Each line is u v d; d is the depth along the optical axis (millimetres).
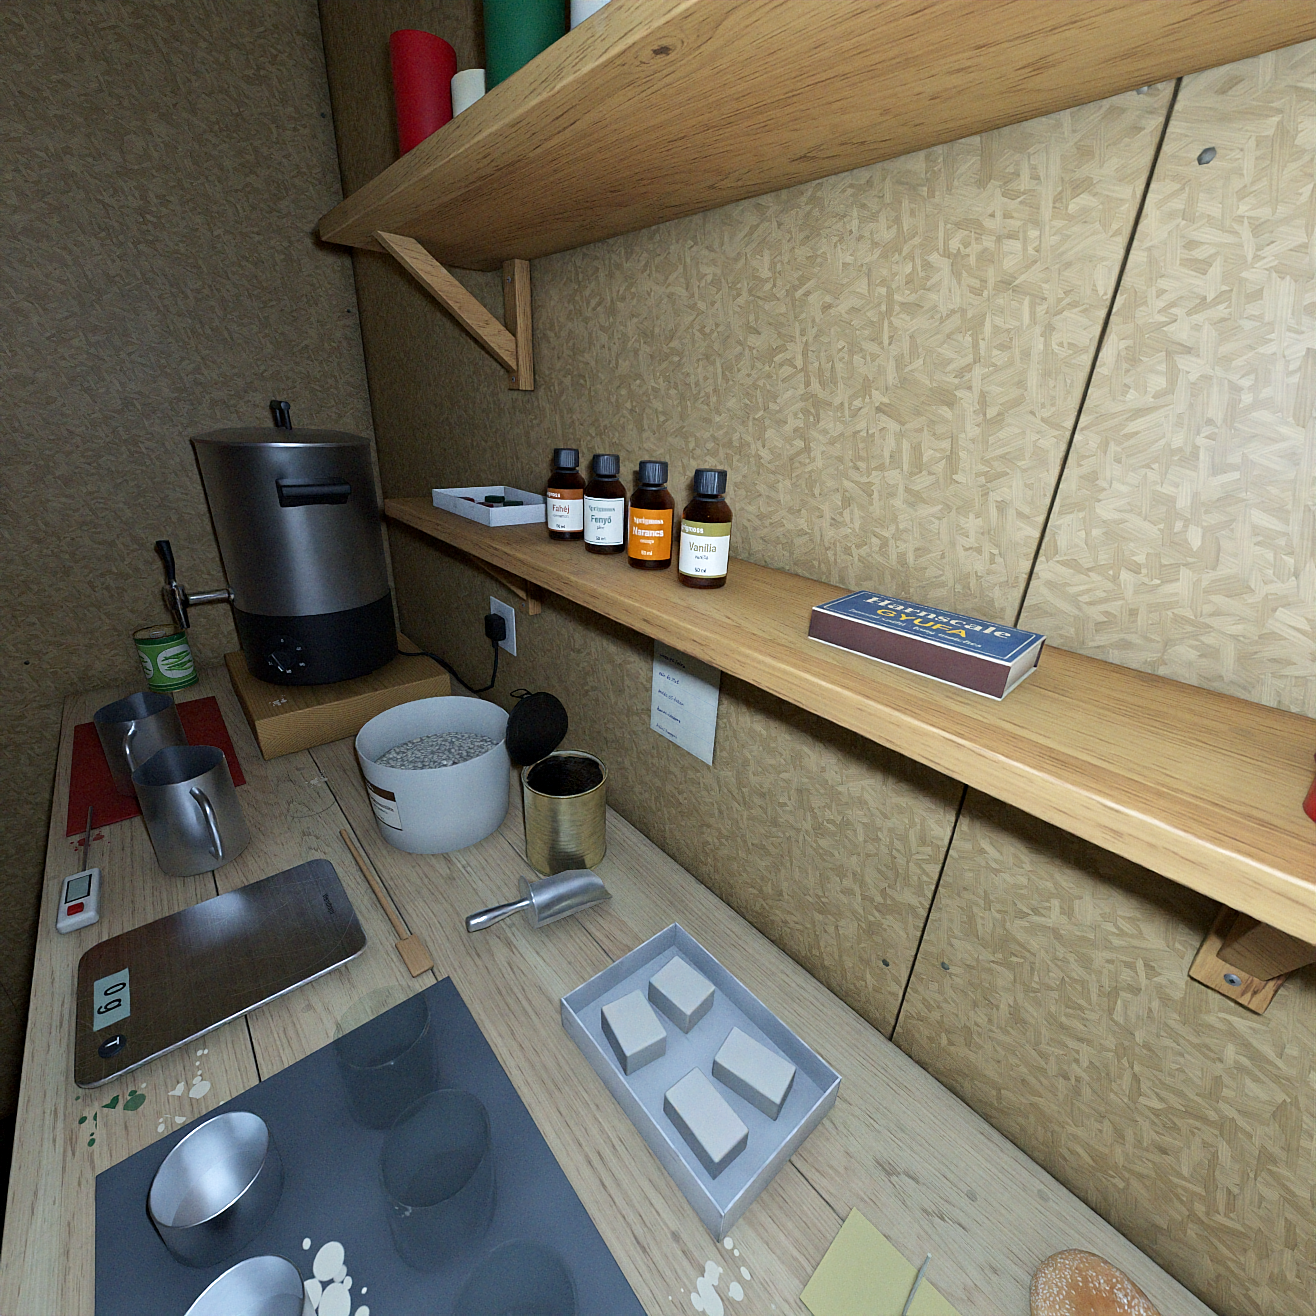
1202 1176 375
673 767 709
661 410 590
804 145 365
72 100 862
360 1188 420
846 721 298
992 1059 470
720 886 690
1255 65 261
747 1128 445
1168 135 286
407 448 1136
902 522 428
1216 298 286
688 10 246
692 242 515
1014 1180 446
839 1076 476
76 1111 461
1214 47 254
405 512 723
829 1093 466
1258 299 276
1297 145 257
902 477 421
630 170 416
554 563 504
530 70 325
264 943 587
